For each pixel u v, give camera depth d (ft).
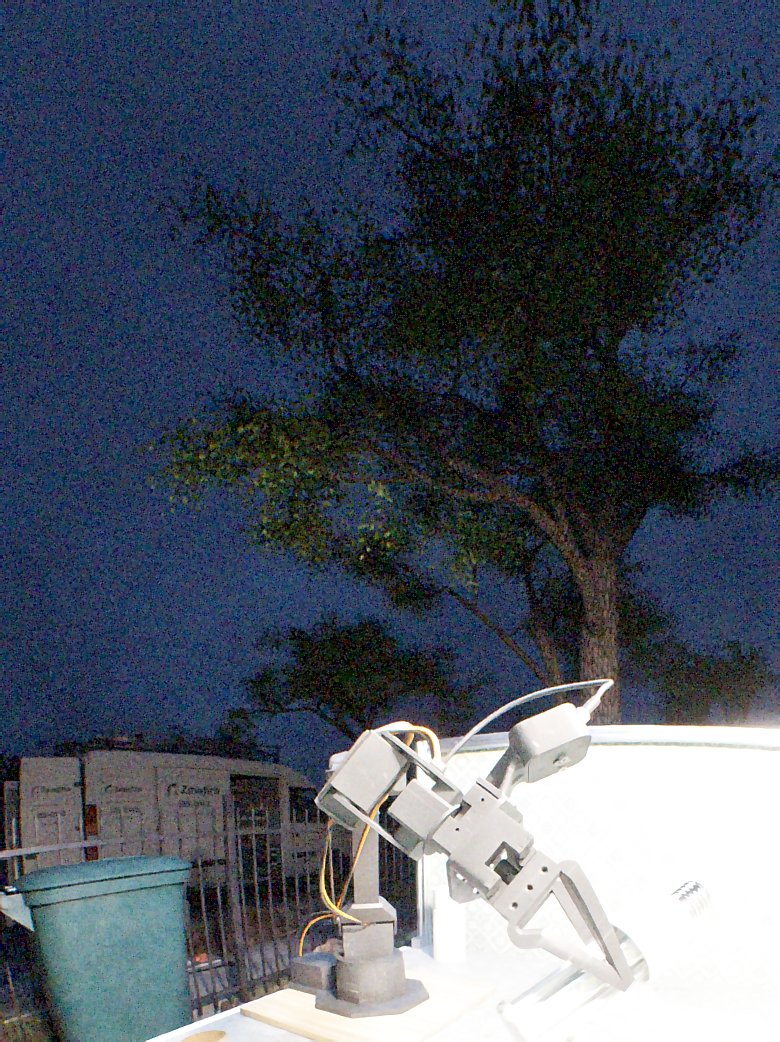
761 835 2.815
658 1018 2.509
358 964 2.431
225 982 9.969
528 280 1.940
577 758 0.940
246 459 3.362
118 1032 4.108
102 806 15.220
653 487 6.557
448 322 2.579
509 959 3.727
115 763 15.413
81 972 3.642
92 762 14.351
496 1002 2.760
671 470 7.238
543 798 3.450
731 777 2.816
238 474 3.856
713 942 3.125
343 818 1.112
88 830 14.745
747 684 22.740
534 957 3.782
